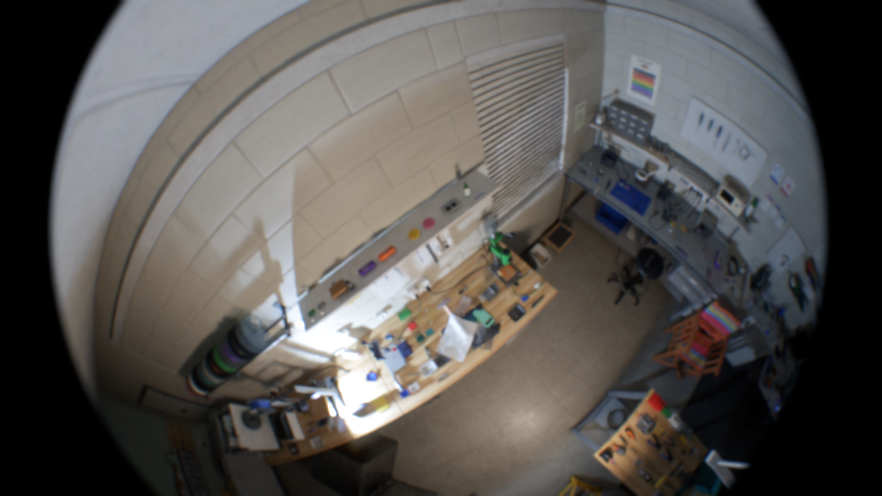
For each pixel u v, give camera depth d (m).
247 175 0.608
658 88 1.060
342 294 0.998
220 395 0.998
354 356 1.470
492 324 1.457
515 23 0.794
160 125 0.277
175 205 0.415
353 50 0.547
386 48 0.635
